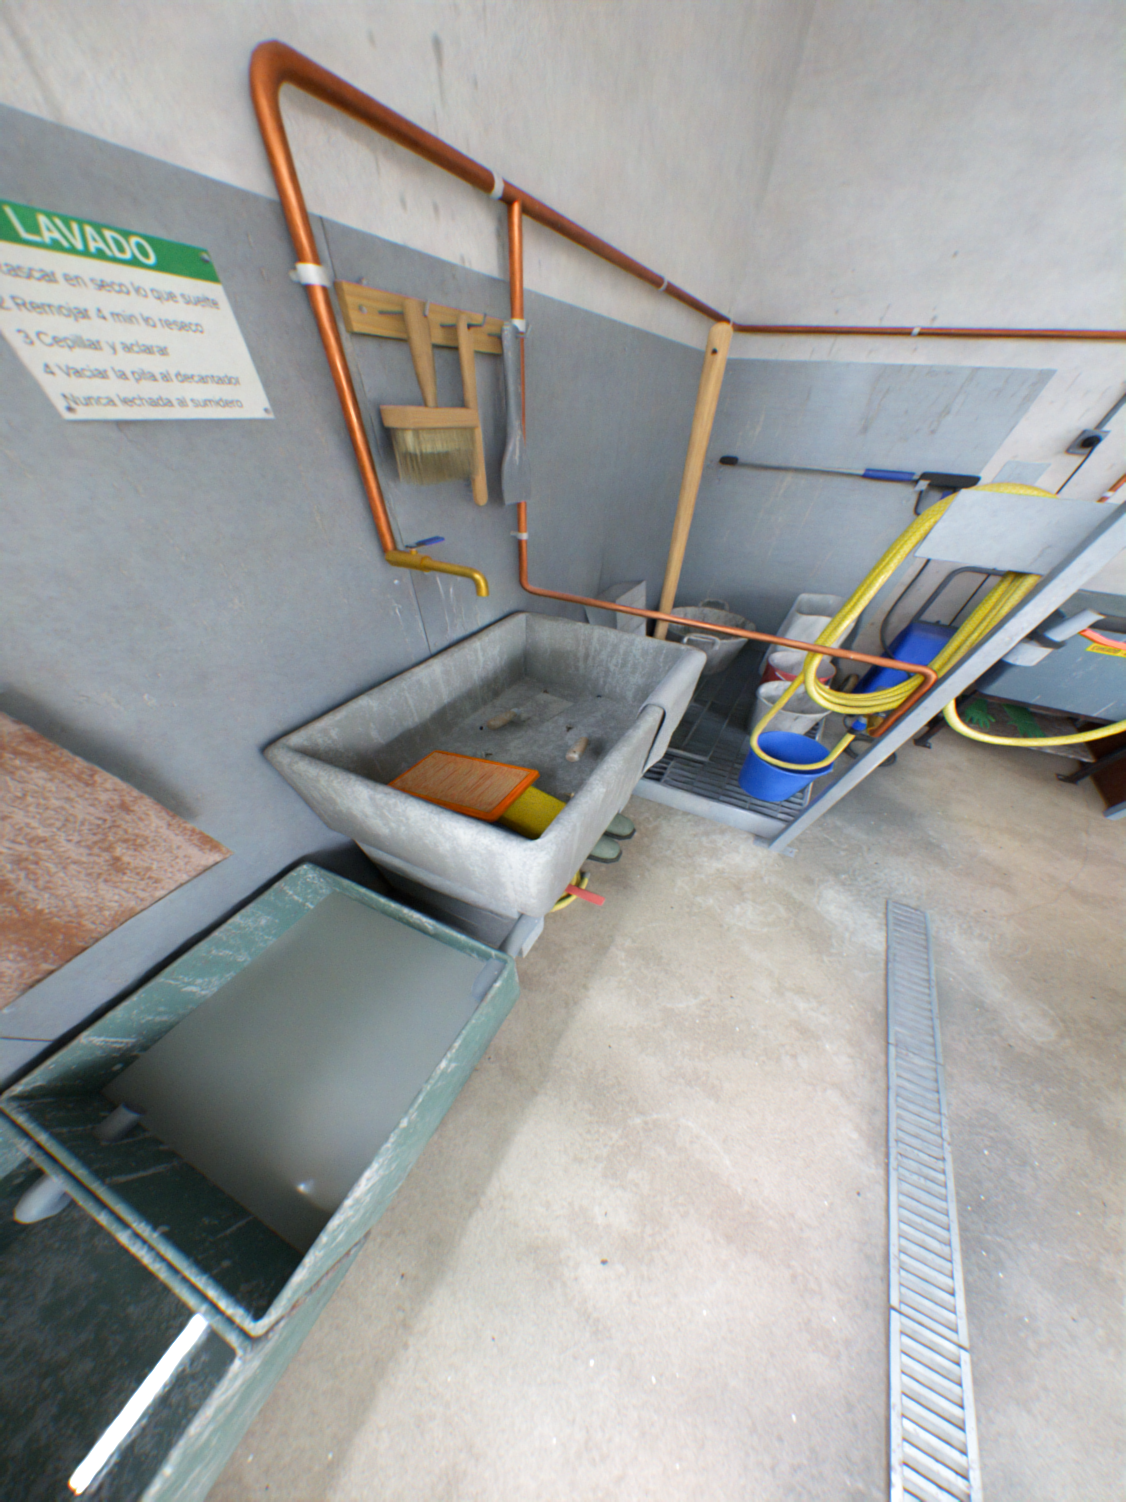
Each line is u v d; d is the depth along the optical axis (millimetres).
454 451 673
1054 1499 630
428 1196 835
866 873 1472
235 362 468
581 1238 803
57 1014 631
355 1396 667
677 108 867
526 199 631
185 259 405
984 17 1048
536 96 621
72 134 332
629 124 784
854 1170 894
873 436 1662
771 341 1587
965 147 1176
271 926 888
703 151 999
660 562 2206
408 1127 612
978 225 1253
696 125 938
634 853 1489
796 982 1181
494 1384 681
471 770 936
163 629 527
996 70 1087
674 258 1096
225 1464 597
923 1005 1148
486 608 1085
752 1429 662
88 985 651
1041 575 727
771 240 1419
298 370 524
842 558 2004
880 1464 645
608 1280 766
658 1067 1015
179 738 601
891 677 1989
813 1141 926
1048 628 1541
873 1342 729
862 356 1526
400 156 517
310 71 394
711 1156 899
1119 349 1311
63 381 378
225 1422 484
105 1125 612
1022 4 1021
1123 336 1271
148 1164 603
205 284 424
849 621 903
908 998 1159
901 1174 892
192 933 771
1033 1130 959
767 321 1555
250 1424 620
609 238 871
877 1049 1066
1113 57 1024
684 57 822
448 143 553
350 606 740
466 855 650
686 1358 708
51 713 474
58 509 412
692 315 1313
